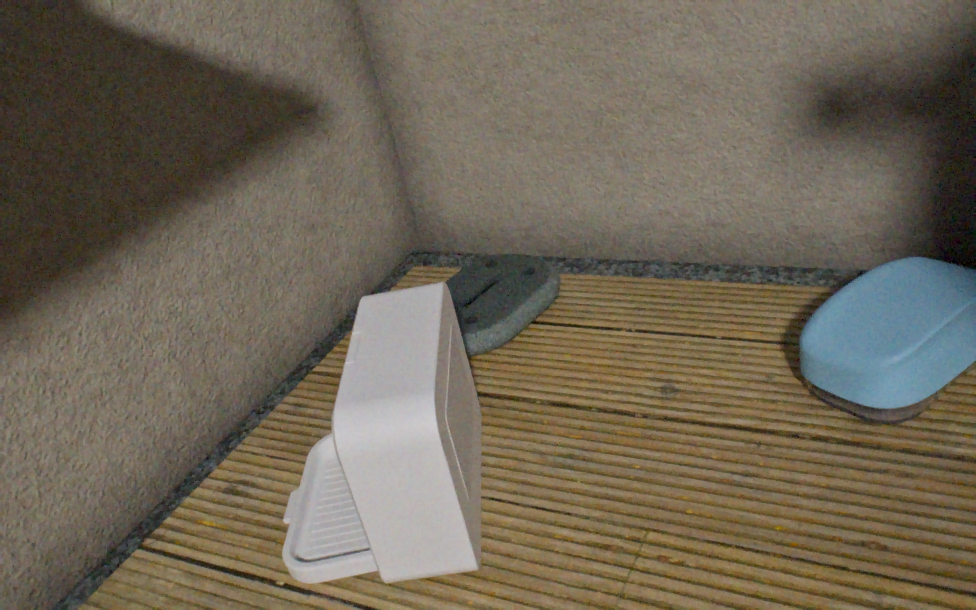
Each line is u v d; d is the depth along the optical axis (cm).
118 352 59.0
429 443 45.5
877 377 51.9
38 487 54.6
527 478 56.0
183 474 64.3
